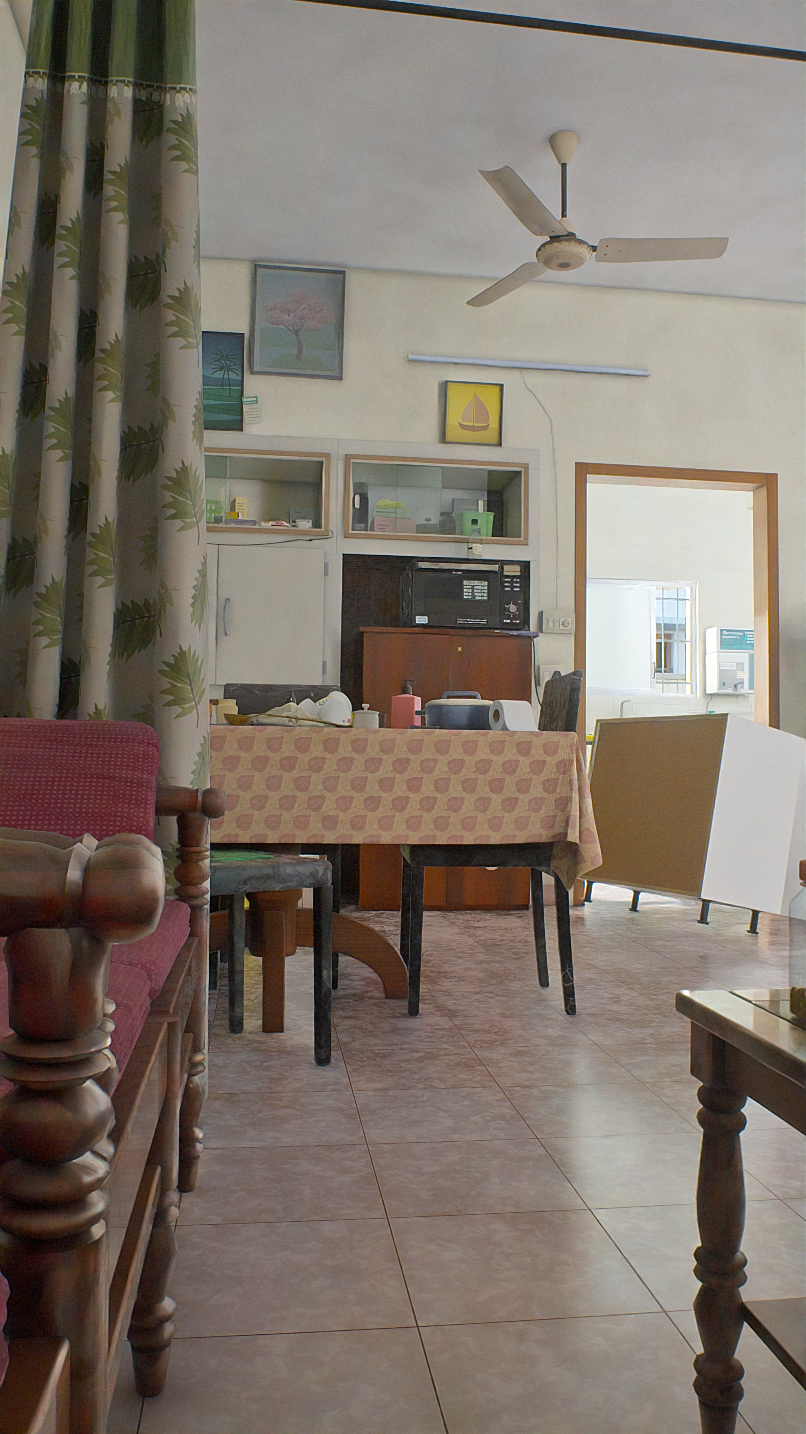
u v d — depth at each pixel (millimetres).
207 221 4625
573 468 5150
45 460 1881
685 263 4948
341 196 4406
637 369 5177
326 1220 1527
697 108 3758
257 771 2537
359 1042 2517
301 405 4995
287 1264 1389
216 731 2529
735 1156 1011
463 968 3451
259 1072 2259
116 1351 744
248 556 4903
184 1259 1397
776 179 4209
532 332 5158
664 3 3228
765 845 4183
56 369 1884
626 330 5221
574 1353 1182
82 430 1995
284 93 3714
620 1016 2810
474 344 5118
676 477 5211
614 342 5210
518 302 5157
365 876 4741
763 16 3272
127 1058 879
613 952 3779
